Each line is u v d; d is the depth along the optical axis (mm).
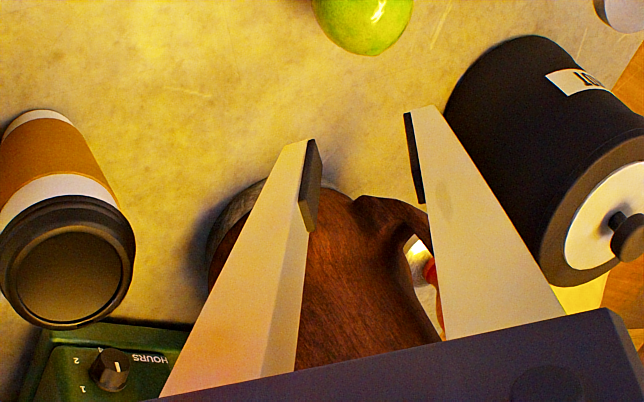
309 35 383
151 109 381
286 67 392
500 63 421
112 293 318
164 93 377
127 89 368
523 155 397
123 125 382
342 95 420
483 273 97
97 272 308
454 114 445
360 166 465
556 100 389
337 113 428
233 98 395
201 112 394
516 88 408
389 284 385
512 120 405
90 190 301
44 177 301
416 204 510
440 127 145
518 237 101
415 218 377
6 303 438
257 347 103
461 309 92
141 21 343
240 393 69
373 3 319
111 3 331
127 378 439
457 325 90
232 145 418
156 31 350
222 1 351
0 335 455
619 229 380
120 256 304
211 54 371
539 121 391
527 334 60
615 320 57
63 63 344
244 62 381
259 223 138
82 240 294
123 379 425
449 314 92
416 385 60
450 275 99
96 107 368
